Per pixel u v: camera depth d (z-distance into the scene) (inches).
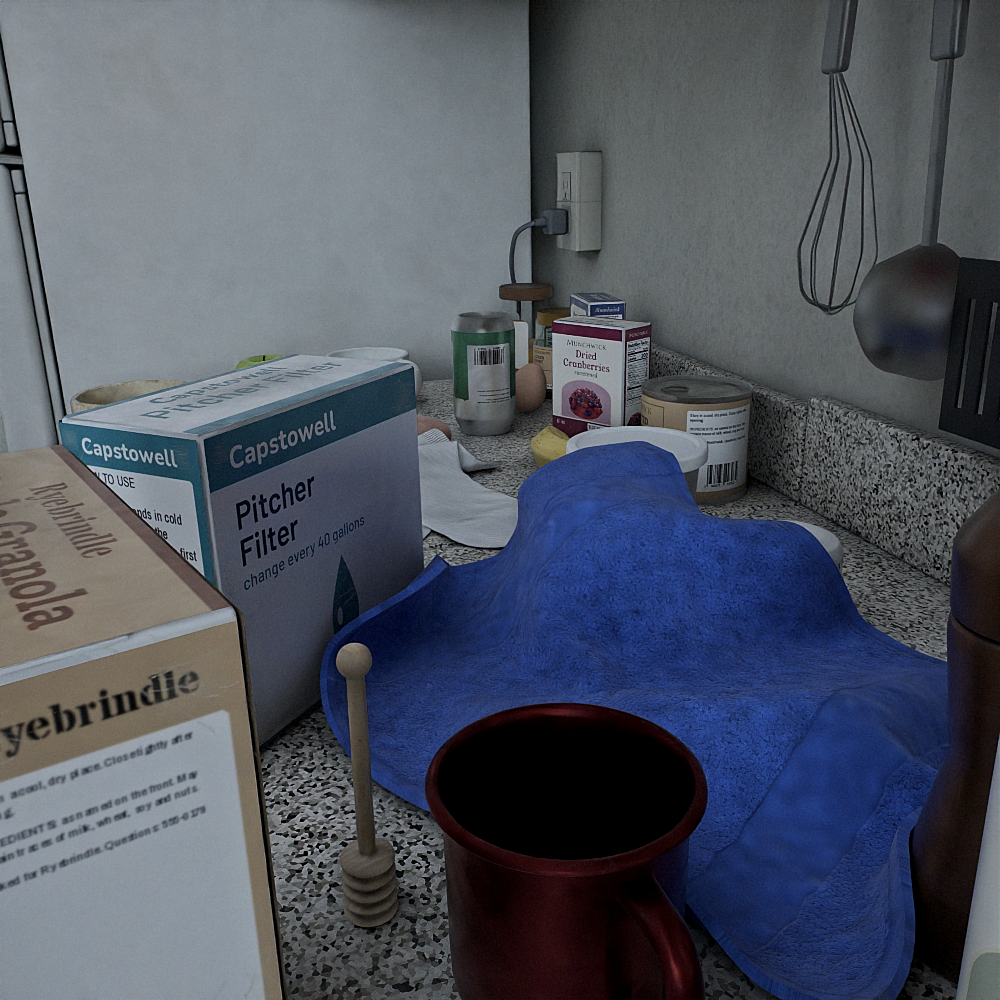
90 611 6.67
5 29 41.83
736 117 33.60
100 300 46.13
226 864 7.13
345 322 49.56
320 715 19.53
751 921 13.75
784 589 20.95
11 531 8.23
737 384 32.43
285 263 47.88
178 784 6.74
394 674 20.67
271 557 17.77
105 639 6.26
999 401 20.79
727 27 33.55
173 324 47.35
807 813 15.60
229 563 16.76
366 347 45.86
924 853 12.96
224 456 16.31
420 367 51.34
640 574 20.68
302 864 15.33
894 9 25.42
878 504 27.11
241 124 45.45
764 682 20.00
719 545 20.94
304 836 15.97
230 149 45.65
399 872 15.10
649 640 20.52
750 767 15.91
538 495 23.38
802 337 31.12
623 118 42.81
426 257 49.66
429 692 19.92
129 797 6.55
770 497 31.77
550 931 11.06
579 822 14.17
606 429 27.46
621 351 35.92
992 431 21.06
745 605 21.14
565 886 10.81
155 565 7.44
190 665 6.56
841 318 29.02
